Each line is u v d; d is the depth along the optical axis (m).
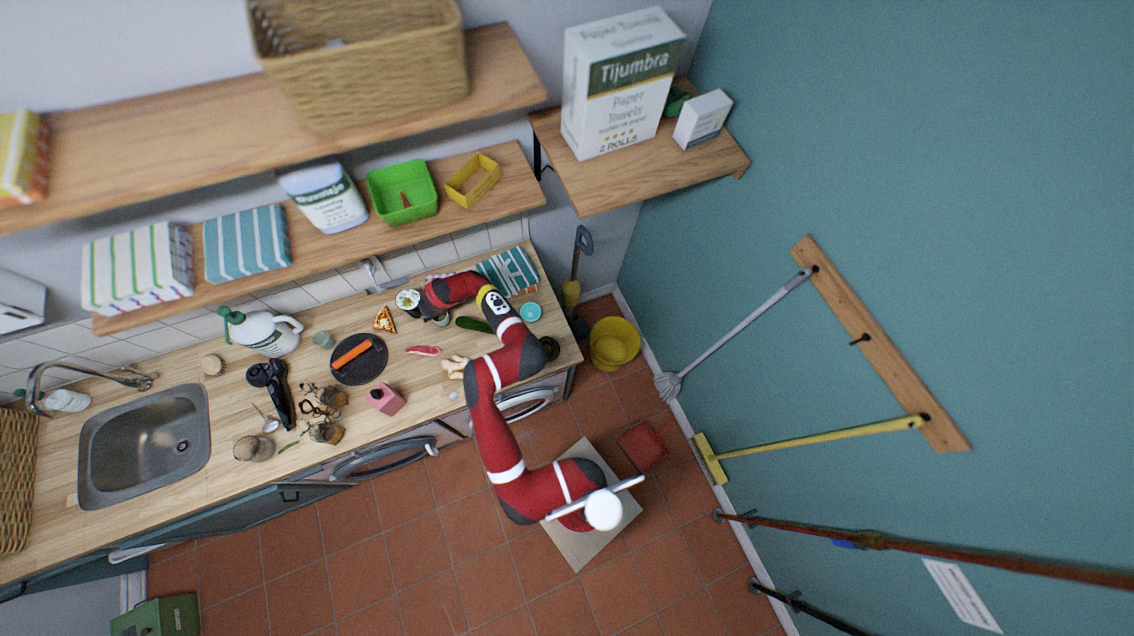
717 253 1.464
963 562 0.967
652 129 1.130
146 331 1.347
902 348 0.925
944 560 1.014
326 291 1.529
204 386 1.436
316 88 0.689
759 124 1.087
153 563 1.974
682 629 1.964
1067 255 0.622
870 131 0.829
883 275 0.908
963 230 0.737
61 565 1.315
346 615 1.928
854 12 0.781
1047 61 0.574
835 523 1.363
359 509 2.107
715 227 1.422
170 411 1.483
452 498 2.148
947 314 0.811
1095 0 0.518
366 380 1.465
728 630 1.970
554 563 2.050
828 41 0.845
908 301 0.875
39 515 1.258
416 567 2.016
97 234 1.001
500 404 1.707
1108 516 0.683
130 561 1.892
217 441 1.367
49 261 1.014
